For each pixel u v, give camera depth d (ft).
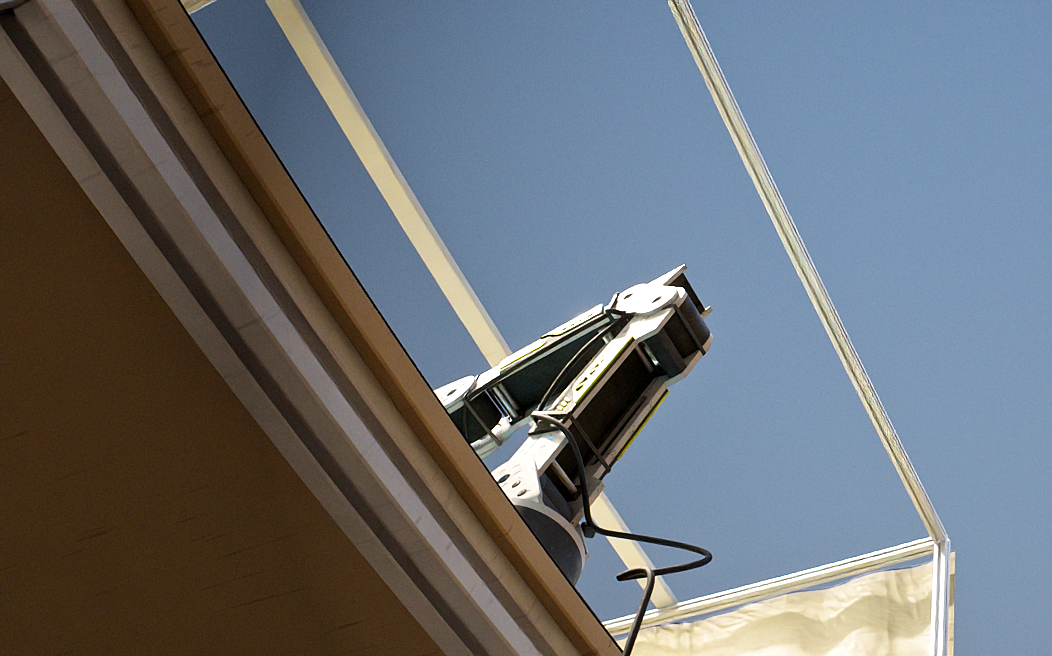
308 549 2.049
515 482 2.544
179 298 1.589
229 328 1.648
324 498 1.788
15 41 1.388
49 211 1.674
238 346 1.656
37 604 2.139
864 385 4.875
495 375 3.357
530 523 2.358
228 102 1.628
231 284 1.578
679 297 3.270
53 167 1.635
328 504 1.795
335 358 1.759
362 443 1.757
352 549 2.048
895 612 5.205
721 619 5.596
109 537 2.038
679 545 2.645
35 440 1.915
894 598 5.295
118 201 1.504
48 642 2.199
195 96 1.584
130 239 1.536
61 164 1.633
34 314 1.774
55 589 2.115
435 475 1.920
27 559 2.072
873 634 5.084
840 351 4.787
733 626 5.503
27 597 2.128
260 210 1.677
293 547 2.047
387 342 1.858
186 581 2.097
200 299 1.605
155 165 1.484
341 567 2.072
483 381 3.356
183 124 1.559
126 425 1.897
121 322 1.785
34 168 1.635
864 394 4.914
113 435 1.909
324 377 1.715
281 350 1.640
